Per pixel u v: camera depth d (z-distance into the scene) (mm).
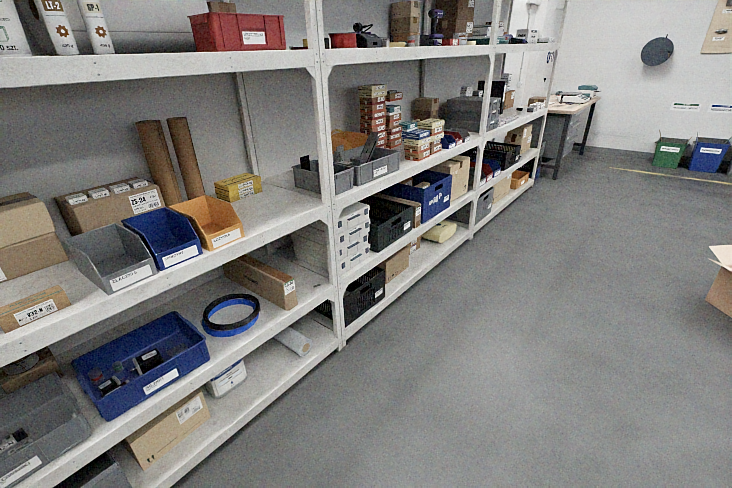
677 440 1611
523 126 4074
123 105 1489
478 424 1708
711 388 1845
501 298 2555
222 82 1778
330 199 1726
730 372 1930
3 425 1228
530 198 4204
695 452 1562
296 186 1926
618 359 2032
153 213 1368
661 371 1950
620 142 5596
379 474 1520
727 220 3543
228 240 1374
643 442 1608
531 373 1964
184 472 1497
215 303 1741
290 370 1902
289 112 2131
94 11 979
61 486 1411
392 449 1614
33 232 1211
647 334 2199
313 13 1368
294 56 1356
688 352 2062
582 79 5596
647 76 5114
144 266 1162
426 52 1999
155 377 1315
